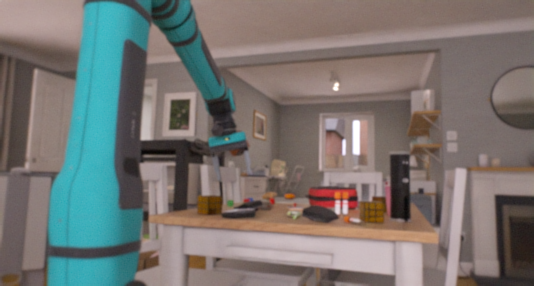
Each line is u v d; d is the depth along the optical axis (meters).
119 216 0.511
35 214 2.275
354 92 6.472
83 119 0.518
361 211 1.054
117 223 0.508
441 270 1.697
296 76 5.535
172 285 1.076
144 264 2.585
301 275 1.564
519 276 3.170
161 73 4.692
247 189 4.332
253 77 5.626
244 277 1.510
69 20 3.686
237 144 1.089
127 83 0.548
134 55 0.566
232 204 1.468
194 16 0.794
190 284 1.396
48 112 4.252
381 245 0.926
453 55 3.635
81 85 0.530
